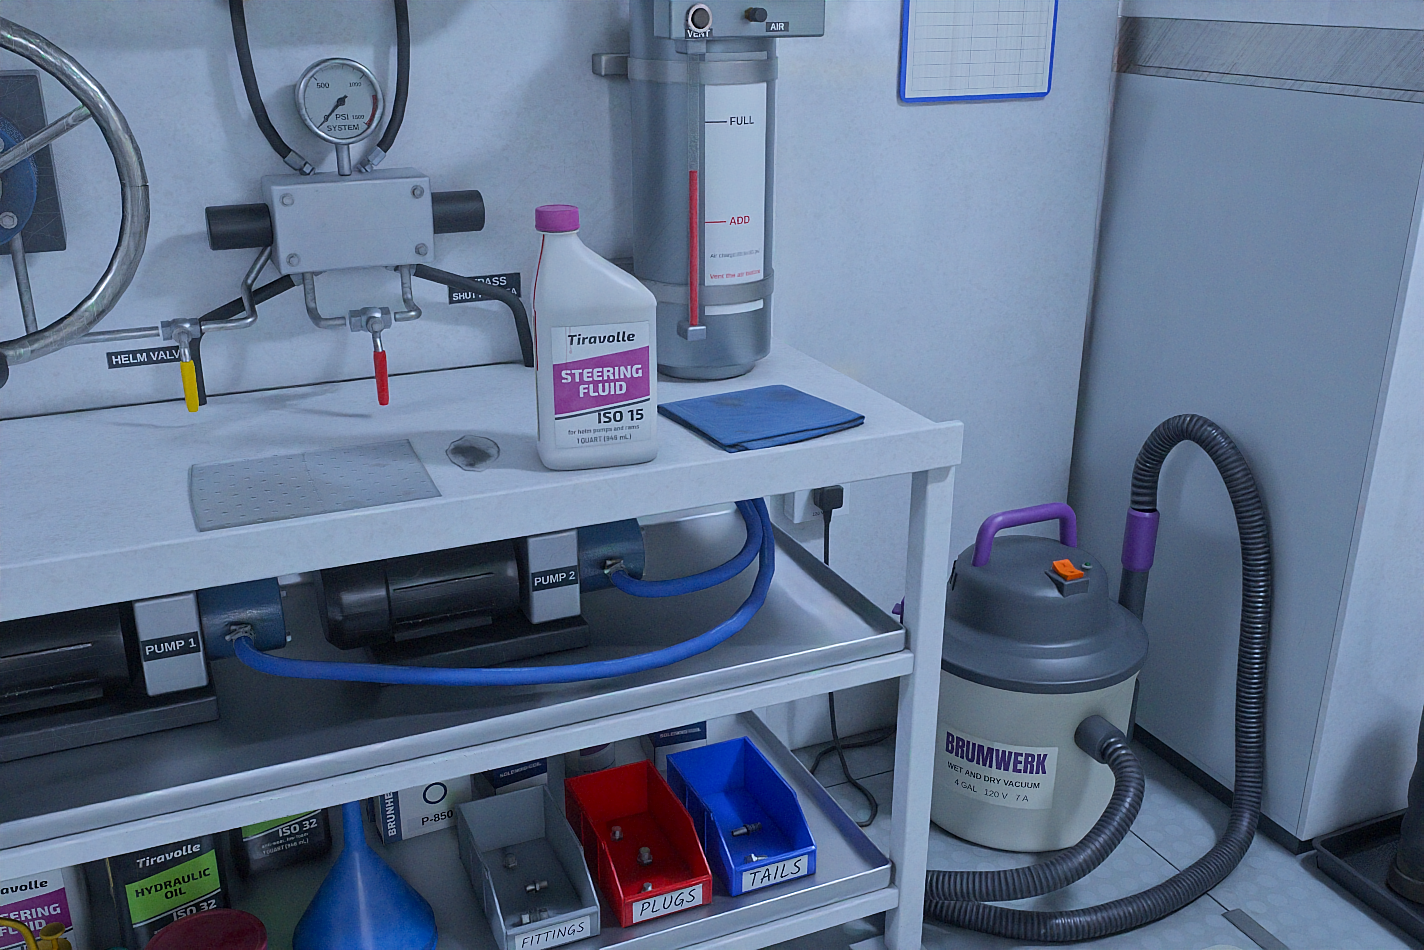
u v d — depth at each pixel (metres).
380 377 1.352
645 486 1.195
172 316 1.403
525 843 1.580
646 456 1.243
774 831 1.602
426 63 1.422
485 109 1.462
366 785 1.197
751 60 1.375
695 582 1.353
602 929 1.445
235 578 1.072
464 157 1.470
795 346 1.741
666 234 1.433
